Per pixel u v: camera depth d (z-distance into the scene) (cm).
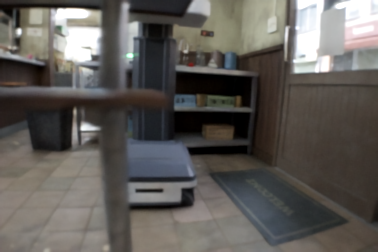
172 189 103.6
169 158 109.2
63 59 402.5
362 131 101.5
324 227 92.8
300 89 147.6
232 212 107.3
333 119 120.1
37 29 291.6
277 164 172.7
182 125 232.0
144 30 124.2
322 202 117.3
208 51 225.4
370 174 96.2
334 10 115.7
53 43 312.0
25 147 189.5
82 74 338.4
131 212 102.9
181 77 222.7
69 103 25.7
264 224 96.5
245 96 224.1
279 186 137.8
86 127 223.1
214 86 233.7
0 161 149.1
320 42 128.9
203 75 216.8
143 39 124.0
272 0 171.9
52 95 25.0
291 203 115.8
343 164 112.6
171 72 131.0
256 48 200.8
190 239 85.7
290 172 156.5
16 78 242.9
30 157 164.6
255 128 204.3
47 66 305.2
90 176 140.4
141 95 28.0
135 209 105.6
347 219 99.1
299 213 105.5
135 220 96.4
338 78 114.9
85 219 93.1
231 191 129.6
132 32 172.4
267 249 80.4
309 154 139.2
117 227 47.2
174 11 68.0
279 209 109.6
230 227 94.8
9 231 77.1
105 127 43.2
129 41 173.0
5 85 219.6
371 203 93.6
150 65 127.2
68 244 75.8
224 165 176.0
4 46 250.8
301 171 144.9
